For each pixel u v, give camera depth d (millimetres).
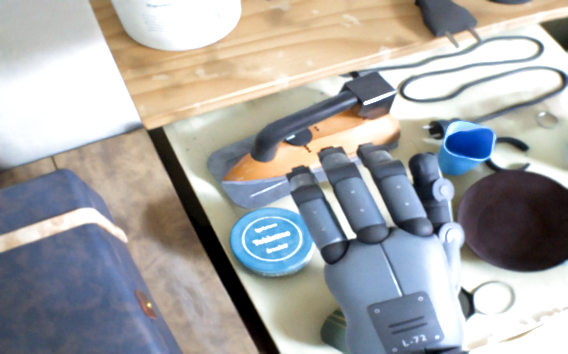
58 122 812
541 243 802
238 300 1476
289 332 756
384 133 815
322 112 734
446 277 327
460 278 341
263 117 894
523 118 892
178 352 721
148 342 630
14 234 679
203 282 806
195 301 795
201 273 812
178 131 885
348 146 807
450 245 344
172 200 859
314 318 764
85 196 724
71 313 642
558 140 875
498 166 843
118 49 428
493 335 750
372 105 748
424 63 929
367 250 323
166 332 727
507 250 799
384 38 430
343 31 433
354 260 323
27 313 641
